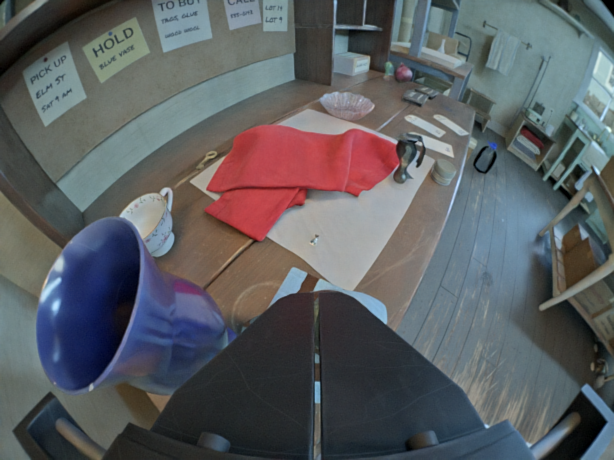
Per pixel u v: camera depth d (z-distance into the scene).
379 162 0.332
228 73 0.449
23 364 0.133
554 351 0.694
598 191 0.487
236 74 0.469
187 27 0.276
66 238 0.205
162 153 0.407
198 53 0.342
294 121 0.436
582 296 0.608
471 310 0.924
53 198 0.213
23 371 0.125
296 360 0.053
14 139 0.110
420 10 0.456
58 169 0.236
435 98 0.581
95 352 0.075
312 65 0.552
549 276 0.967
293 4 0.397
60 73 0.138
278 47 0.485
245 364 0.051
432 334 0.884
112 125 0.295
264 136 0.327
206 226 0.288
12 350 0.122
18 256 0.206
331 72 0.537
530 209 1.314
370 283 0.238
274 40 0.458
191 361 0.095
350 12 0.455
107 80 0.229
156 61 0.284
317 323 0.081
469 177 1.486
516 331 0.822
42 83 0.117
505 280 0.992
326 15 0.388
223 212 0.287
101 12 0.119
